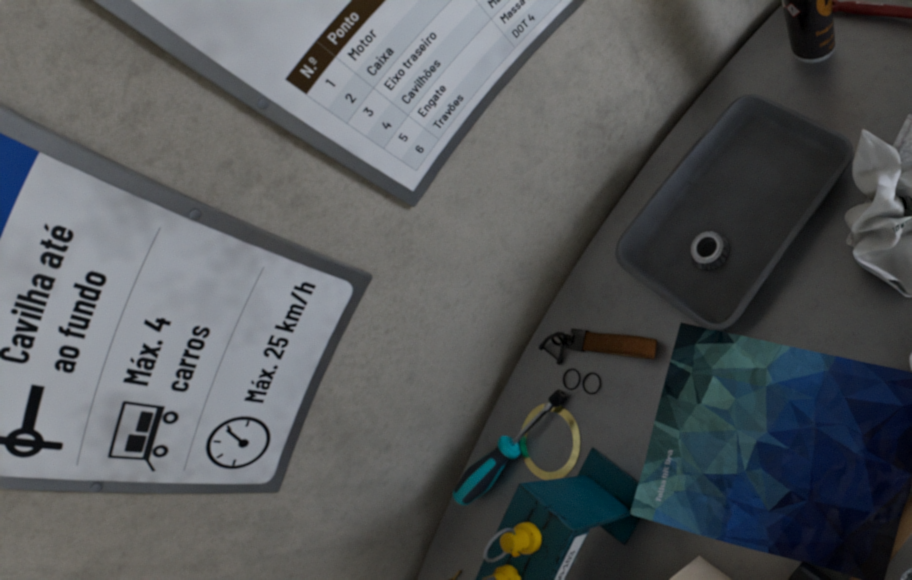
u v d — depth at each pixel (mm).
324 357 240
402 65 228
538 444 437
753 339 474
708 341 474
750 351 471
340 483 277
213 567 147
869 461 436
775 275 496
